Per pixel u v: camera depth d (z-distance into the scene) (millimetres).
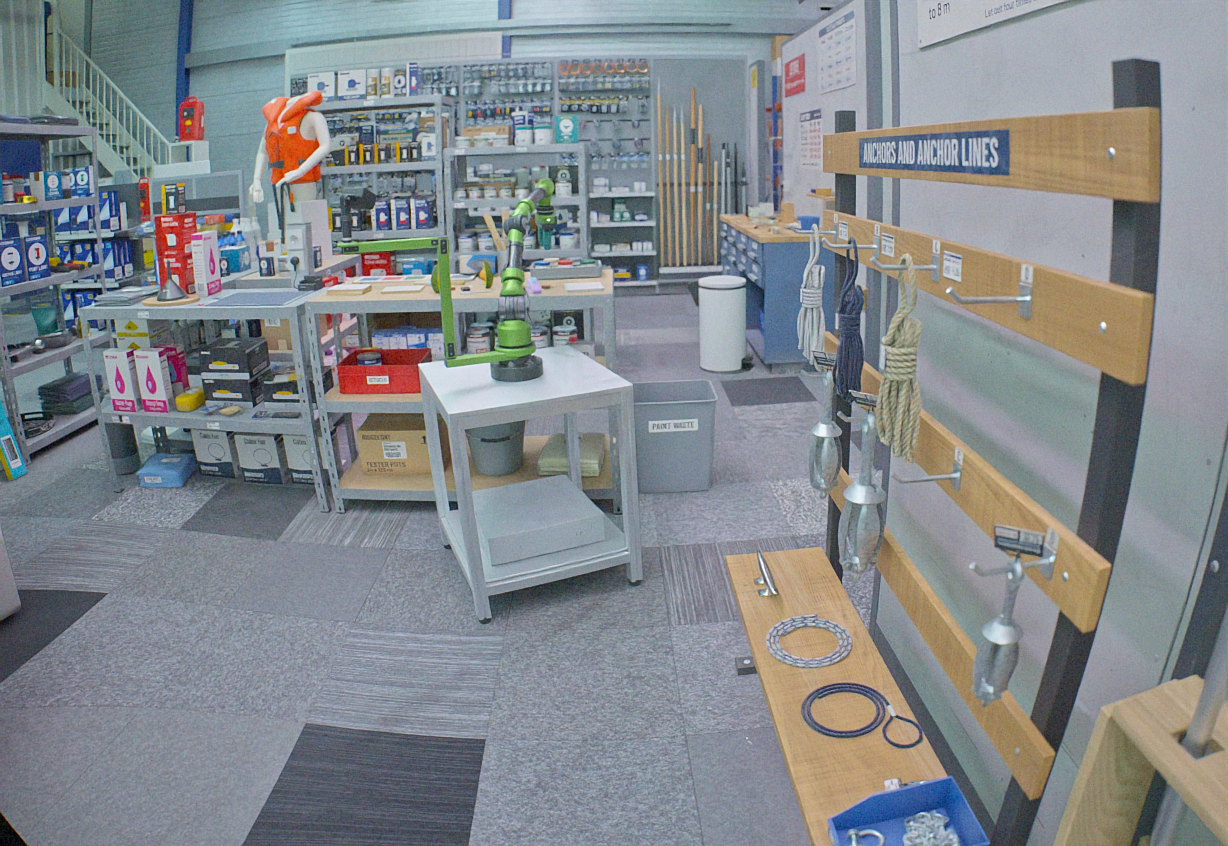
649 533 2633
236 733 1334
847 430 1739
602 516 2282
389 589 2135
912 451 1207
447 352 2108
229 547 2227
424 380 2285
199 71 8556
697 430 2944
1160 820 562
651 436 2923
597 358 3263
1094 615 670
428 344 4635
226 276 3257
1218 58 684
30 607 1666
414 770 1335
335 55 8621
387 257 4567
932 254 1117
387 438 2771
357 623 1913
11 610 1593
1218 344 713
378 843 1103
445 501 2423
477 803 1260
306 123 3644
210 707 1401
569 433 2650
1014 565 751
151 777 1173
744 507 2844
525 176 5217
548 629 1999
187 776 1188
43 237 2833
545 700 1665
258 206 8957
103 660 1494
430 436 2378
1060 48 1024
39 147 7257
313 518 2563
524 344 2229
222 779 1194
